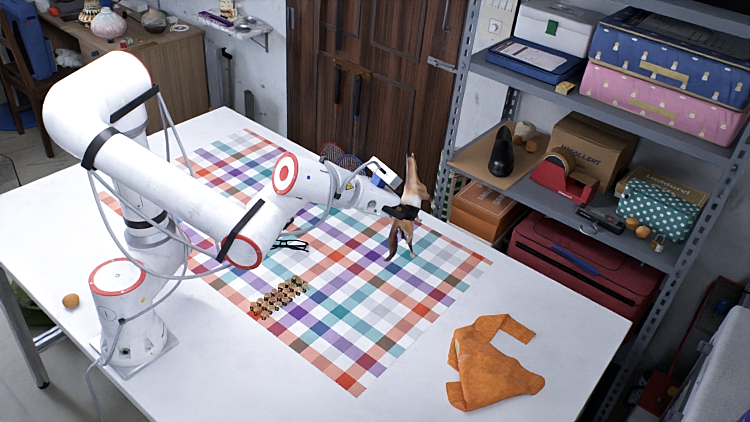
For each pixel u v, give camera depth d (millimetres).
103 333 1273
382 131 2676
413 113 2509
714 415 1182
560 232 1937
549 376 1379
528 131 2013
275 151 2090
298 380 1313
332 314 1482
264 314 1460
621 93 1500
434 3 2207
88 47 3019
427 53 2327
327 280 1580
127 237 1287
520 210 2142
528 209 2212
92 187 996
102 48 2896
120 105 1076
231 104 3298
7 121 3607
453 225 2097
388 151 2706
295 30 2764
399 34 2377
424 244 1737
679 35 1429
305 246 1662
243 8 2940
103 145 985
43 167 3304
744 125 1507
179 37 3089
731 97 1332
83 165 996
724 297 1846
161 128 3266
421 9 2257
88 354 1336
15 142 3489
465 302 1556
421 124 2506
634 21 1489
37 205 1737
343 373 1338
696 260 1969
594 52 1506
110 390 2179
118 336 1209
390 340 1429
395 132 2626
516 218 2143
